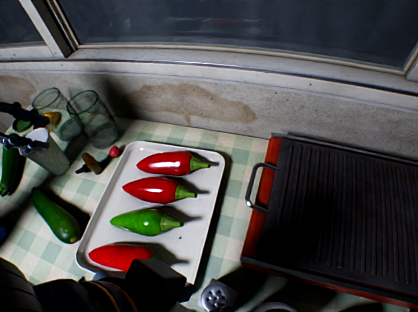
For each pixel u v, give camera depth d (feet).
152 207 1.427
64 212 1.446
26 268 1.373
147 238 1.417
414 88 1.158
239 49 1.466
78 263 1.299
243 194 1.524
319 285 1.030
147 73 1.626
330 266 0.977
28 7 1.391
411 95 1.124
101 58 1.624
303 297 1.136
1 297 0.229
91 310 0.345
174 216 1.481
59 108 2.353
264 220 1.153
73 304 0.347
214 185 1.573
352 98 1.289
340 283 0.935
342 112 1.364
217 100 1.621
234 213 1.458
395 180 1.162
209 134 1.841
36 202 1.518
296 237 1.065
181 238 1.396
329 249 1.010
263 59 1.422
